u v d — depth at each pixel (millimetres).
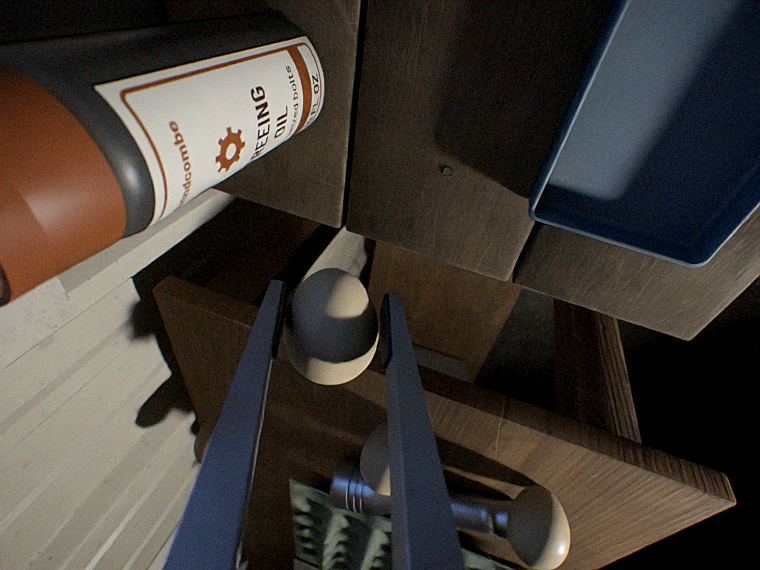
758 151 185
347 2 203
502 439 280
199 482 108
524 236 253
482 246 268
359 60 225
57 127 104
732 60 168
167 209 146
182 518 102
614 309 265
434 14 194
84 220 113
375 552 462
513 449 284
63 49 116
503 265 272
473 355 1136
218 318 299
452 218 262
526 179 231
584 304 270
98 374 310
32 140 99
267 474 479
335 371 162
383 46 211
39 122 101
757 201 182
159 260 336
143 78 127
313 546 541
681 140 192
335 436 358
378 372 279
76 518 333
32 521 295
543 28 184
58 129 104
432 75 212
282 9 215
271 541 689
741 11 158
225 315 296
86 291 254
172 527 516
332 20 210
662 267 237
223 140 157
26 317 216
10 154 95
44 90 104
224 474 111
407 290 1061
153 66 132
